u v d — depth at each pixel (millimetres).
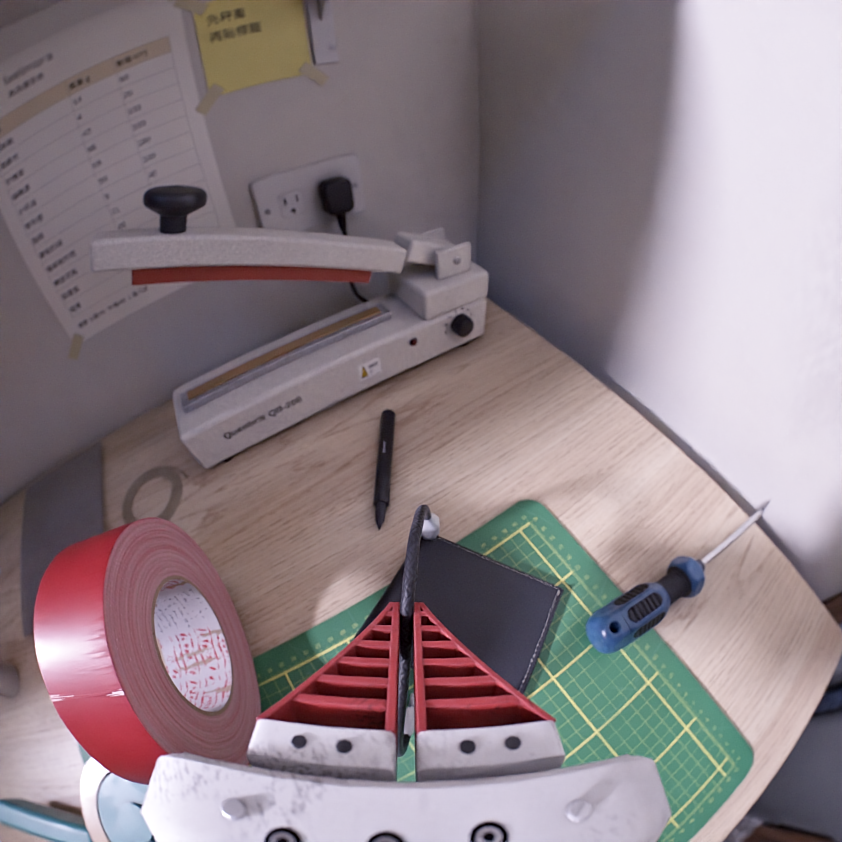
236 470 335
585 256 372
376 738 81
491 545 276
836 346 174
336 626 244
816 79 84
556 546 270
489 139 389
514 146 365
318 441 351
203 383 317
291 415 346
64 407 330
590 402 361
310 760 72
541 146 336
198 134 251
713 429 321
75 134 179
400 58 287
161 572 168
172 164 256
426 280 355
